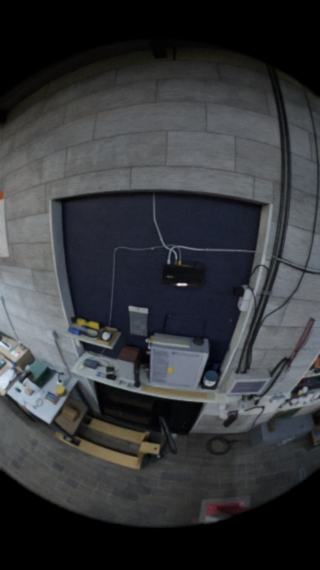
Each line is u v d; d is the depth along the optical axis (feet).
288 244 2.225
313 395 3.500
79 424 4.738
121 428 5.201
